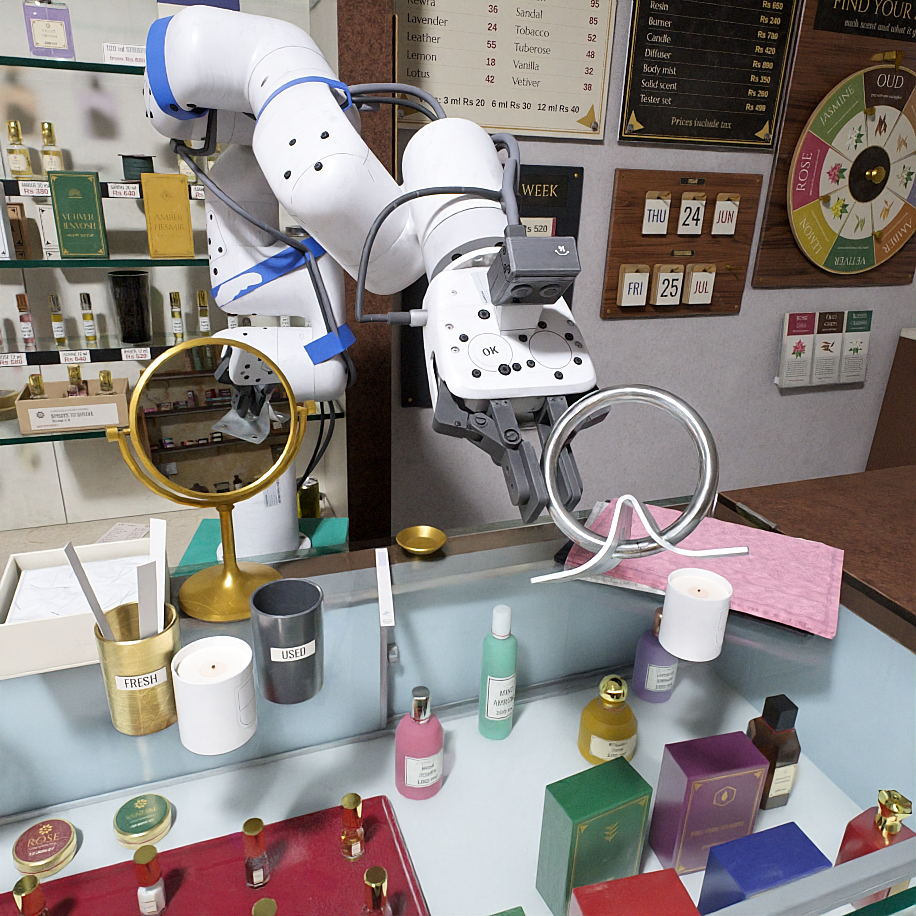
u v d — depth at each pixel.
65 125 1.367
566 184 1.741
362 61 1.264
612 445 2.084
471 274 0.484
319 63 0.661
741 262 1.997
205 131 0.782
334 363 0.906
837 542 0.904
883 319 2.279
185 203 1.280
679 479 2.218
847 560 0.862
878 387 2.378
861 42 1.885
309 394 0.920
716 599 0.666
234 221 0.850
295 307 0.896
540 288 0.429
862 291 2.208
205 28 0.647
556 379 0.459
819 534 0.922
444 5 1.508
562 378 0.460
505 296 0.433
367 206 0.528
